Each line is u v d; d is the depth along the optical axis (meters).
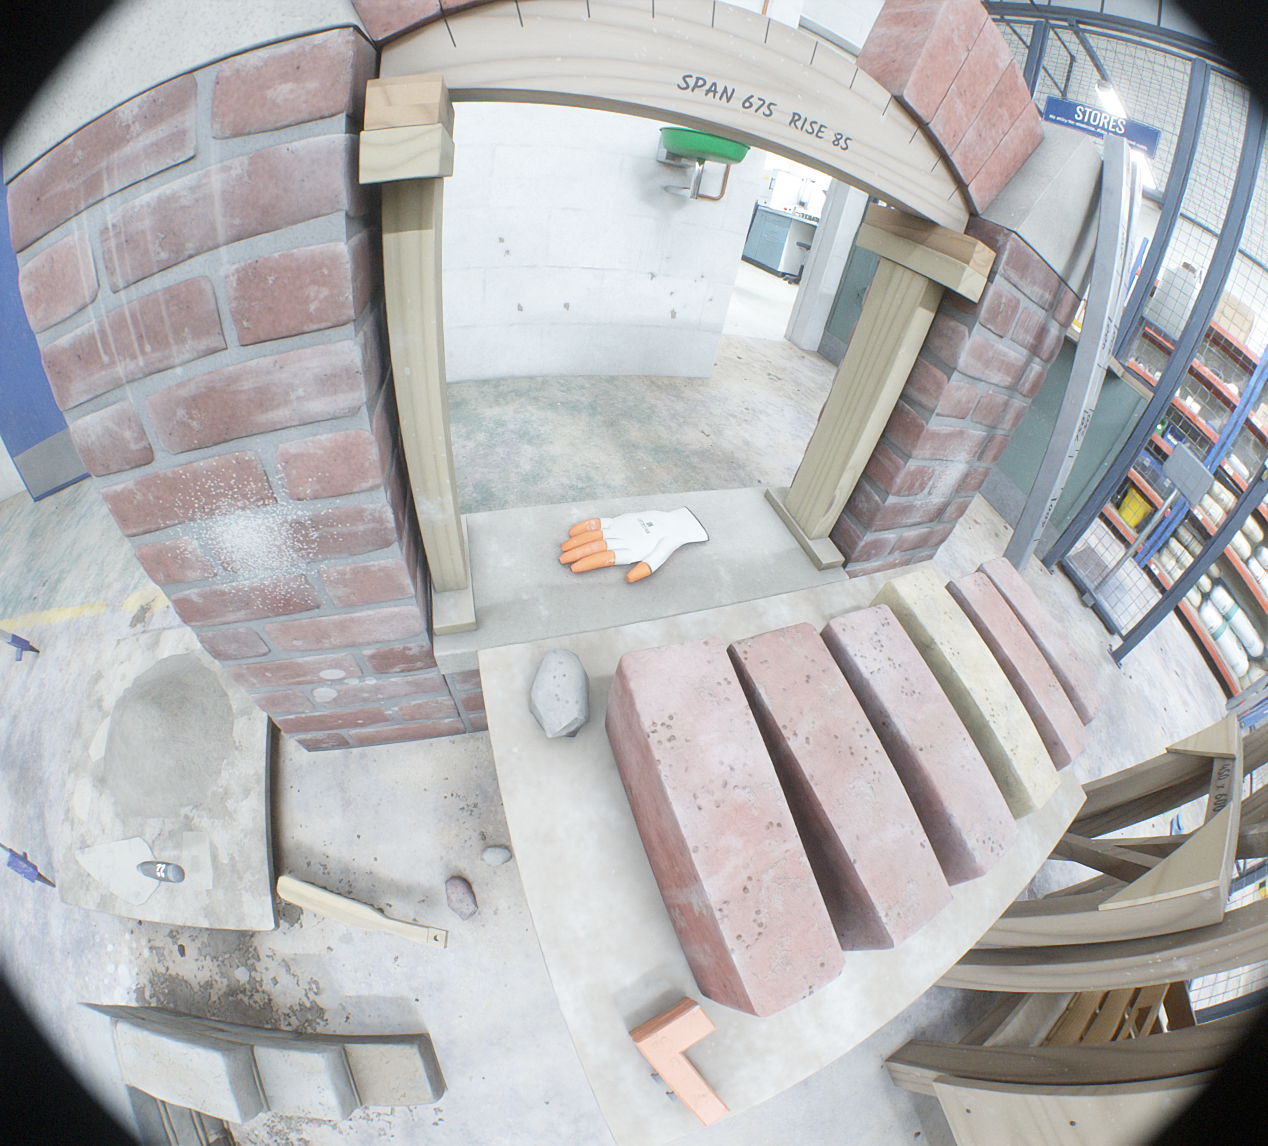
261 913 0.361
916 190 0.342
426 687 0.590
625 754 0.281
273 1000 0.310
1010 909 0.357
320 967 0.385
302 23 0.080
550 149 1.082
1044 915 0.294
